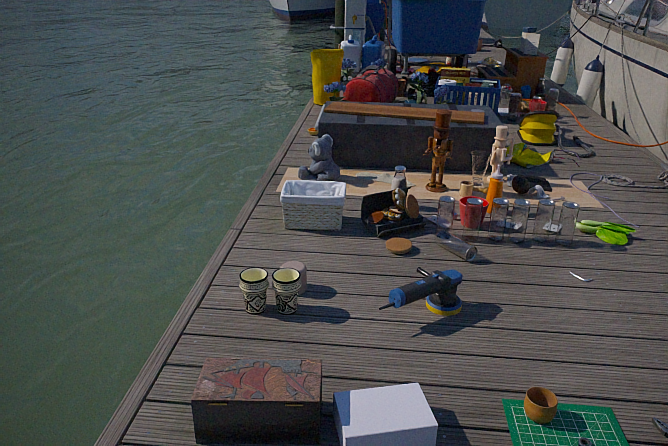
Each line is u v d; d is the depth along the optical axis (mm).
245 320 1534
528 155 2864
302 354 1403
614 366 1385
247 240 1977
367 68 3685
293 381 1139
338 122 2630
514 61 4394
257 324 1518
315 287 1696
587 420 1206
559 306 1617
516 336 1482
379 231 2005
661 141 3566
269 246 1937
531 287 1711
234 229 2067
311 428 1121
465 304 1620
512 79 4067
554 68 5612
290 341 1457
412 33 4004
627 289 1707
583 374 1347
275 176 2577
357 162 2695
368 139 2642
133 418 1208
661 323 1545
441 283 1531
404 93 4278
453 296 1568
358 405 1151
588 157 2887
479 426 1191
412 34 4007
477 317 1561
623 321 1551
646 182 2569
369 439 1087
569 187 2485
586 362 1390
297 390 1118
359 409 1141
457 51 4047
